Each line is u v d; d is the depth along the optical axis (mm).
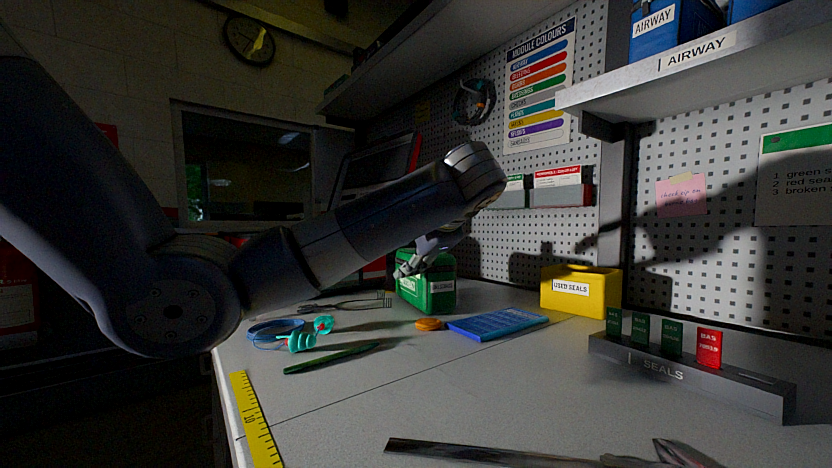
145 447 1564
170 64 1964
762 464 244
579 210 778
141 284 240
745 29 388
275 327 535
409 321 584
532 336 504
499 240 981
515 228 931
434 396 330
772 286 534
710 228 588
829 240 490
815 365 413
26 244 219
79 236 222
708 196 589
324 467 235
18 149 206
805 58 426
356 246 308
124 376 1912
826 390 353
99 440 1630
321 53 2506
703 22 486
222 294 265
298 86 2413
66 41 1727
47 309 1726
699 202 598
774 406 293
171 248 256
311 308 658
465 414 298
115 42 1828
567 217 803
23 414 1706
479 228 1045
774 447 263
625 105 565
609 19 671
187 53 2010
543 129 842
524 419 291
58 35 1711
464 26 855
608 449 253
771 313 536
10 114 205
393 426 281
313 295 310
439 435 269
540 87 844
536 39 848
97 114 1795
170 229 289
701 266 600
